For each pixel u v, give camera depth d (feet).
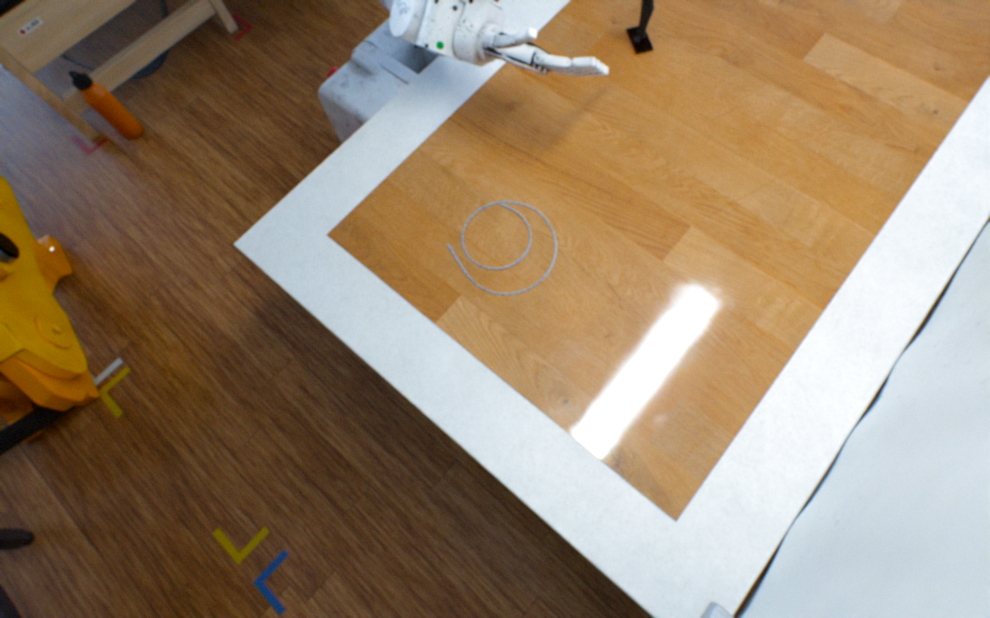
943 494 1.541
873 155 2.941
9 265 4.478
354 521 4.849
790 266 2.745
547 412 2.564
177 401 5.353
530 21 3.451
